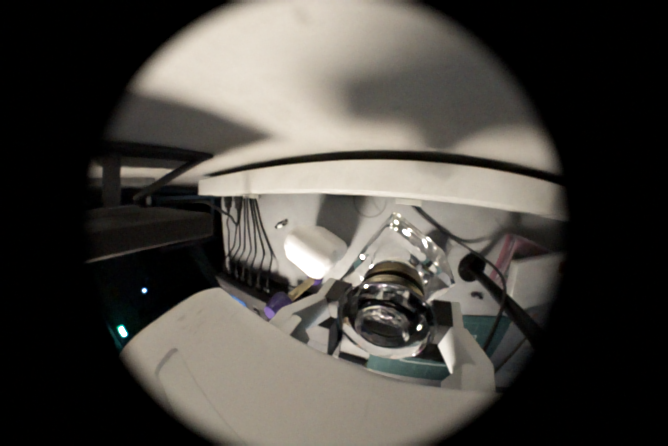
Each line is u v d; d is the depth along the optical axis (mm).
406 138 161
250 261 485
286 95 96
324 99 103
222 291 78
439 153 186
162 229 92
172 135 127
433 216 258
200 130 134
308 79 79
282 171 273
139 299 2780
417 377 298
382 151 223
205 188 402
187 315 58
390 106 103
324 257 233
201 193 418
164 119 90
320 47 52
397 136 160
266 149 233
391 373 330
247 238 473
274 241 424
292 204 381
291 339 51
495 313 211
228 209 425
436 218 256
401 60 54
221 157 257
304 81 81
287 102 106
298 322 65
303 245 240
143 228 77
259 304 386
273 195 403
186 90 66
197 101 83
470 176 155
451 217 243
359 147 216
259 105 107
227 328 54
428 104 88
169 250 1196
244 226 464
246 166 358
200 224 125
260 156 274
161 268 3539
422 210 265
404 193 198
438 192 178
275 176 281
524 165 122
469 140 123
